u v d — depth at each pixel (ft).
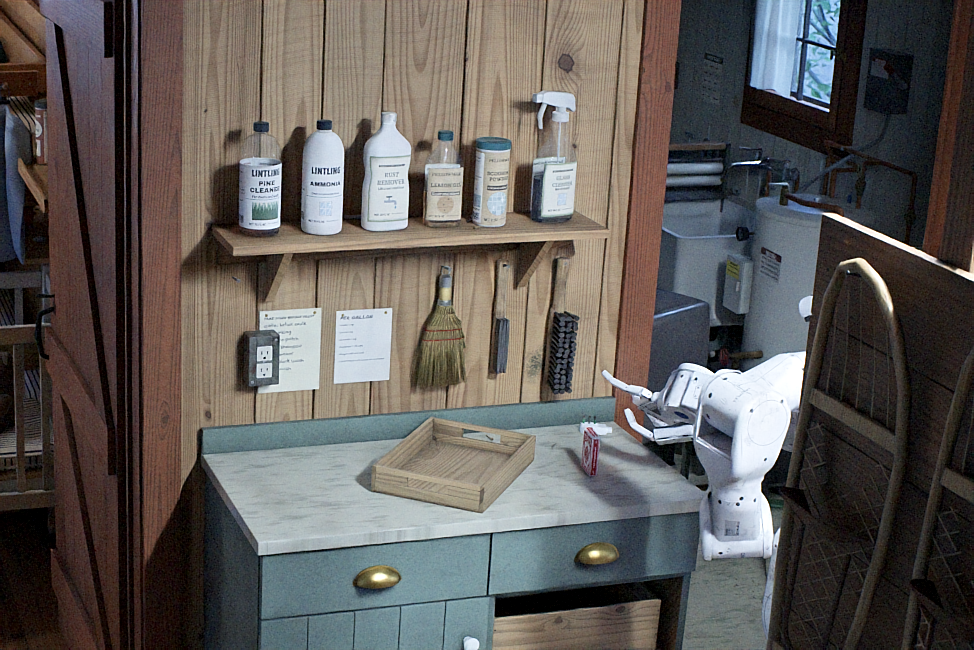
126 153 12.124
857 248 7.348
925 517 6.852
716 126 22.601
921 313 6.940
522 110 12.565
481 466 12.530
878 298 6.998
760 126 21.434
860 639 7.368
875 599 7.382
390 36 12.108
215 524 12.565
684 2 23.152
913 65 18.400
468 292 12.920
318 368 12.768
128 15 11.812
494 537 11.775
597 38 12.543
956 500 6.792
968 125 6.658
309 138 11.840
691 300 18.949
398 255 12.582
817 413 7.741
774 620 7.923
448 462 12.589
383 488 12.041
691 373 10.839
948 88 13.817
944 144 13.969
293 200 12.305
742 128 21.972
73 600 15.032
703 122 22.925
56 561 15.729
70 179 13.611
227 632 12.438
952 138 13.860
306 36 11.941
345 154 12.300
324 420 12.856
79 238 13.440
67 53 13.657
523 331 13.154
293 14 11.865
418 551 11.645
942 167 14.020
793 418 11.188
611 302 13.285
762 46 20.904
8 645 16.009
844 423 7.409
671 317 18.393
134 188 12.083
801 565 7.738
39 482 16.410
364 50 12.088
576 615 12.409
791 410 9.733
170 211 12.018
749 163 20.699
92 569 14.127
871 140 19.272
